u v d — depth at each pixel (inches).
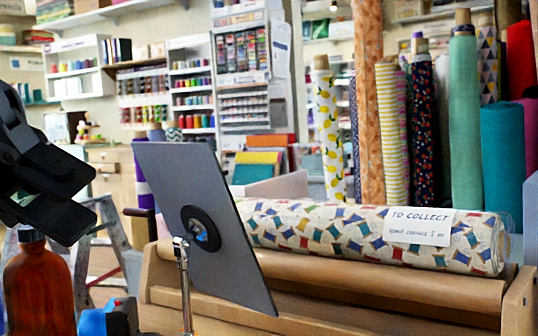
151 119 177.40
